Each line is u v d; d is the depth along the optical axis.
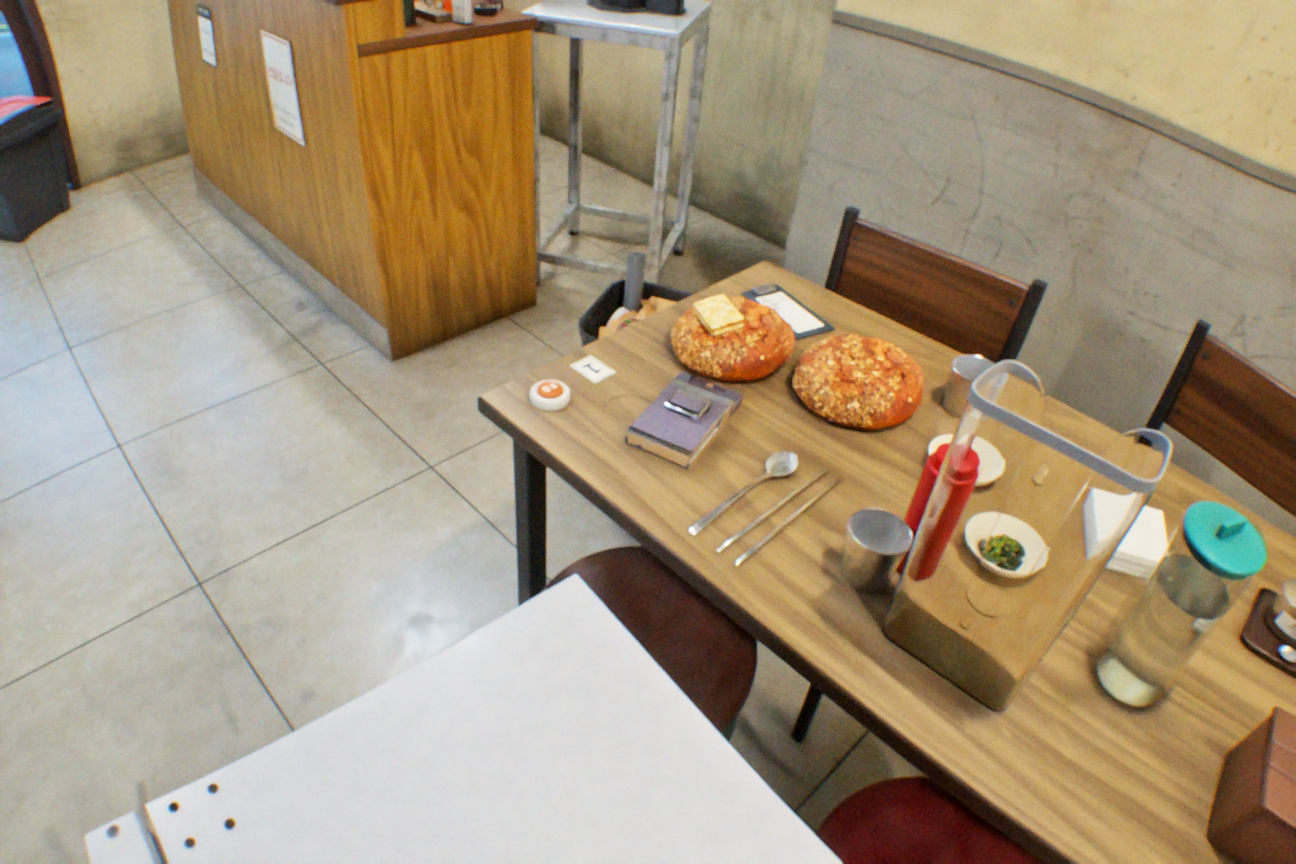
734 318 1.221
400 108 2.053
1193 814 0.704
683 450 1.056
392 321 2.364
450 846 0.546
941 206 1.682
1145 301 1.445
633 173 3.703
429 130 2.144
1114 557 0.962
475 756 0.601
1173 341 1.430
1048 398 1.258
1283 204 1.179
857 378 1.153
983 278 1.320
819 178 1.874
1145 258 1.414
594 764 0.602
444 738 0.611
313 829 0.545
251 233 2.954
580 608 0.714
